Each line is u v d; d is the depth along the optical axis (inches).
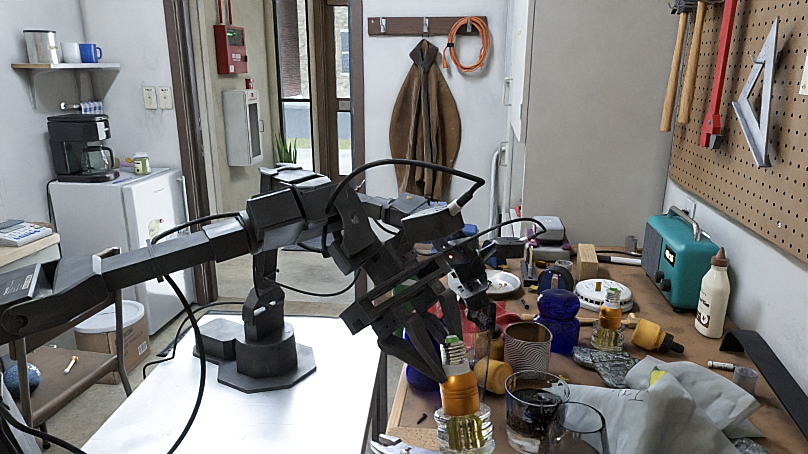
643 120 61.32
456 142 112.80
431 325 23.94
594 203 64.67
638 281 53.51
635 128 61.67
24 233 85.44
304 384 45.18
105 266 20.13
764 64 38.73
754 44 42.00
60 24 111.29
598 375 37.44
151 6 114.35
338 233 24.56
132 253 21.01
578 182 64.24
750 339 37.92
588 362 37.89
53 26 109.51
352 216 23.90
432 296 23.70
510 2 99.30
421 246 120.74
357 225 22.69
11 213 101.53
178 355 49.61
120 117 122.32
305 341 52.13
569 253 57.72
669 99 54.82
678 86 59.84
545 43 60.46
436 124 108.79
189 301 129.29
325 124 223.63
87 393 97.71
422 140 110.47
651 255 51.69
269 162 225.02
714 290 41.53
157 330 116.80
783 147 37.37
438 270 24.49
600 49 59.86
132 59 118.15
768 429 31.96
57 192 108.24
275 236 21.79
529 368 36.03
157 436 38.89
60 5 111.08
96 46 118.44
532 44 60.88
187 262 20.85
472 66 107.06
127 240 109.43
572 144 63.11
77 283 18.64
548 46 60.50
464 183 115.84
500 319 44.23
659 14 58.11
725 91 46.68
